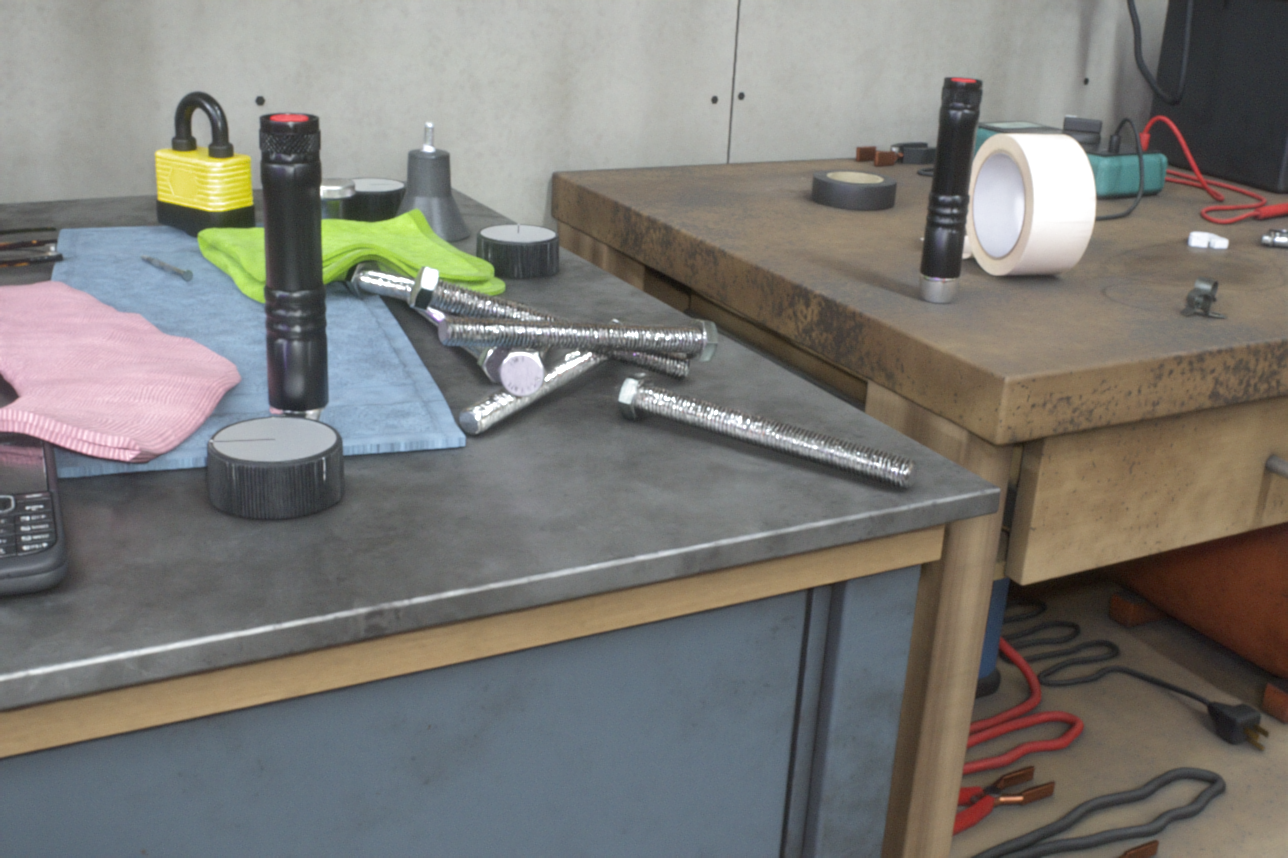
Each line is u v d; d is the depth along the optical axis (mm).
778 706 618
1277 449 869
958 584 795
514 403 618
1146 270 949
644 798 599
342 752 519
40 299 712
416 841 549
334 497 529
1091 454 787
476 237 935
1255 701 1345
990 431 732
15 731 436
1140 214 1127
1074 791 1194
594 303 802
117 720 451
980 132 1267
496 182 1145
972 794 1165
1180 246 1025
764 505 551
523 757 560
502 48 1109
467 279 803
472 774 551
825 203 1086
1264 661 1320
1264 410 850
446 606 472
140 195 1016
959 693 827
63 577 457
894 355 795
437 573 483
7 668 411
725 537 522
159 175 873
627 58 1163
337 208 915
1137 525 828
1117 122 1447
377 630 462
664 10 1164
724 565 523
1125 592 1483
